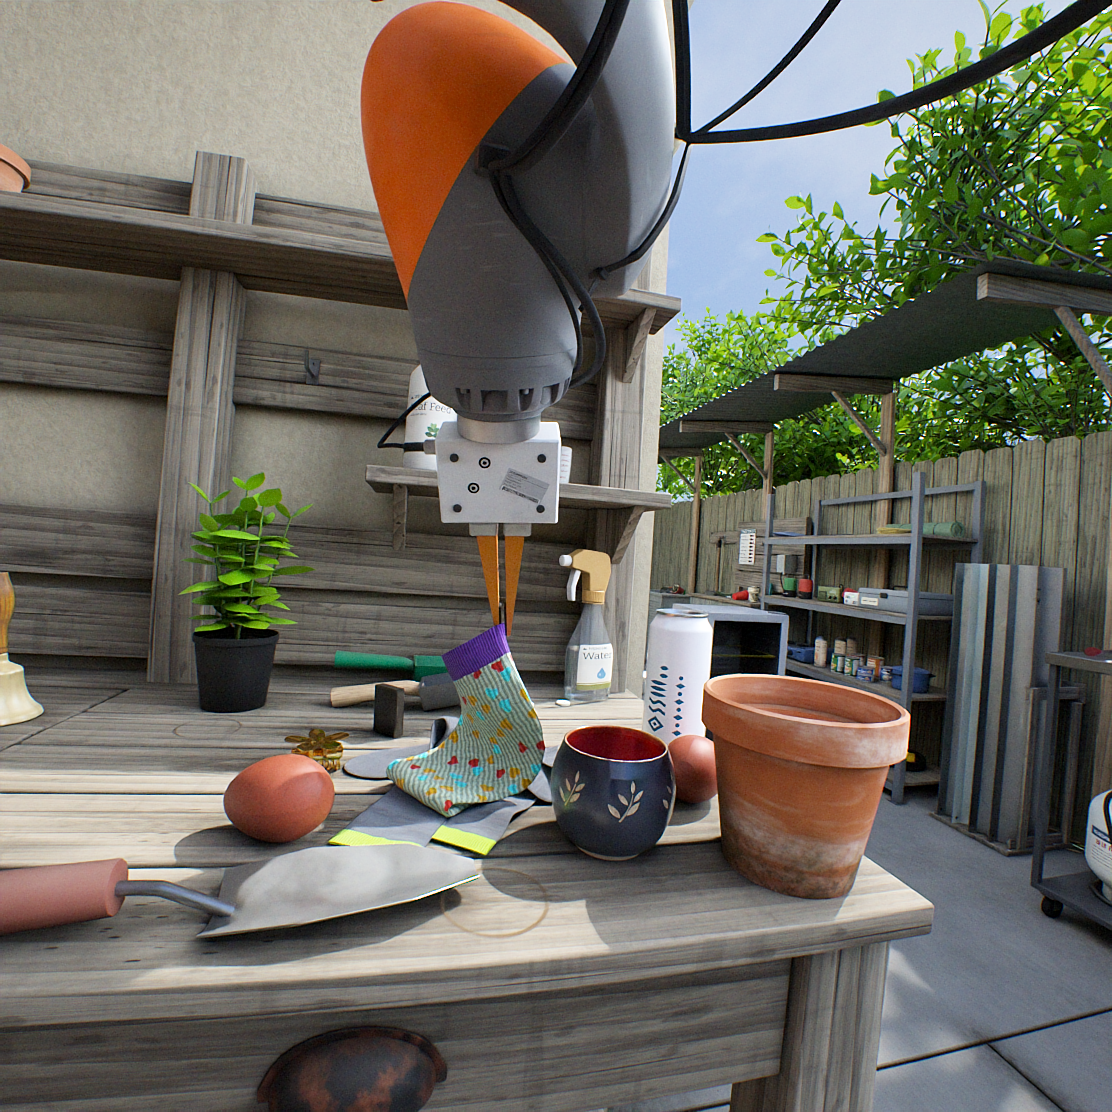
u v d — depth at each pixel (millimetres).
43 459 737
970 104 3397
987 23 3008
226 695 608
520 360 295
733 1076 329
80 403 747
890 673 2604
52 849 320
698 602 4353
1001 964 1383
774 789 332
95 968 235
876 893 338
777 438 7770
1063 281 1880
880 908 323
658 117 214
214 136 784
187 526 717
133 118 758
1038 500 2329
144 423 767
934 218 3441
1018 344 4990
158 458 772
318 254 670
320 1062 263
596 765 357
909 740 2903
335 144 824
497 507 379
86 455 750
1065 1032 1162
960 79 142
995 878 1807
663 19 195
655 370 946
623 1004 312
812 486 3859
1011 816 2019
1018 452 2429
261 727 575
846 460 5662
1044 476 2315
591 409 897
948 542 2658
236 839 355
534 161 200
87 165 745
